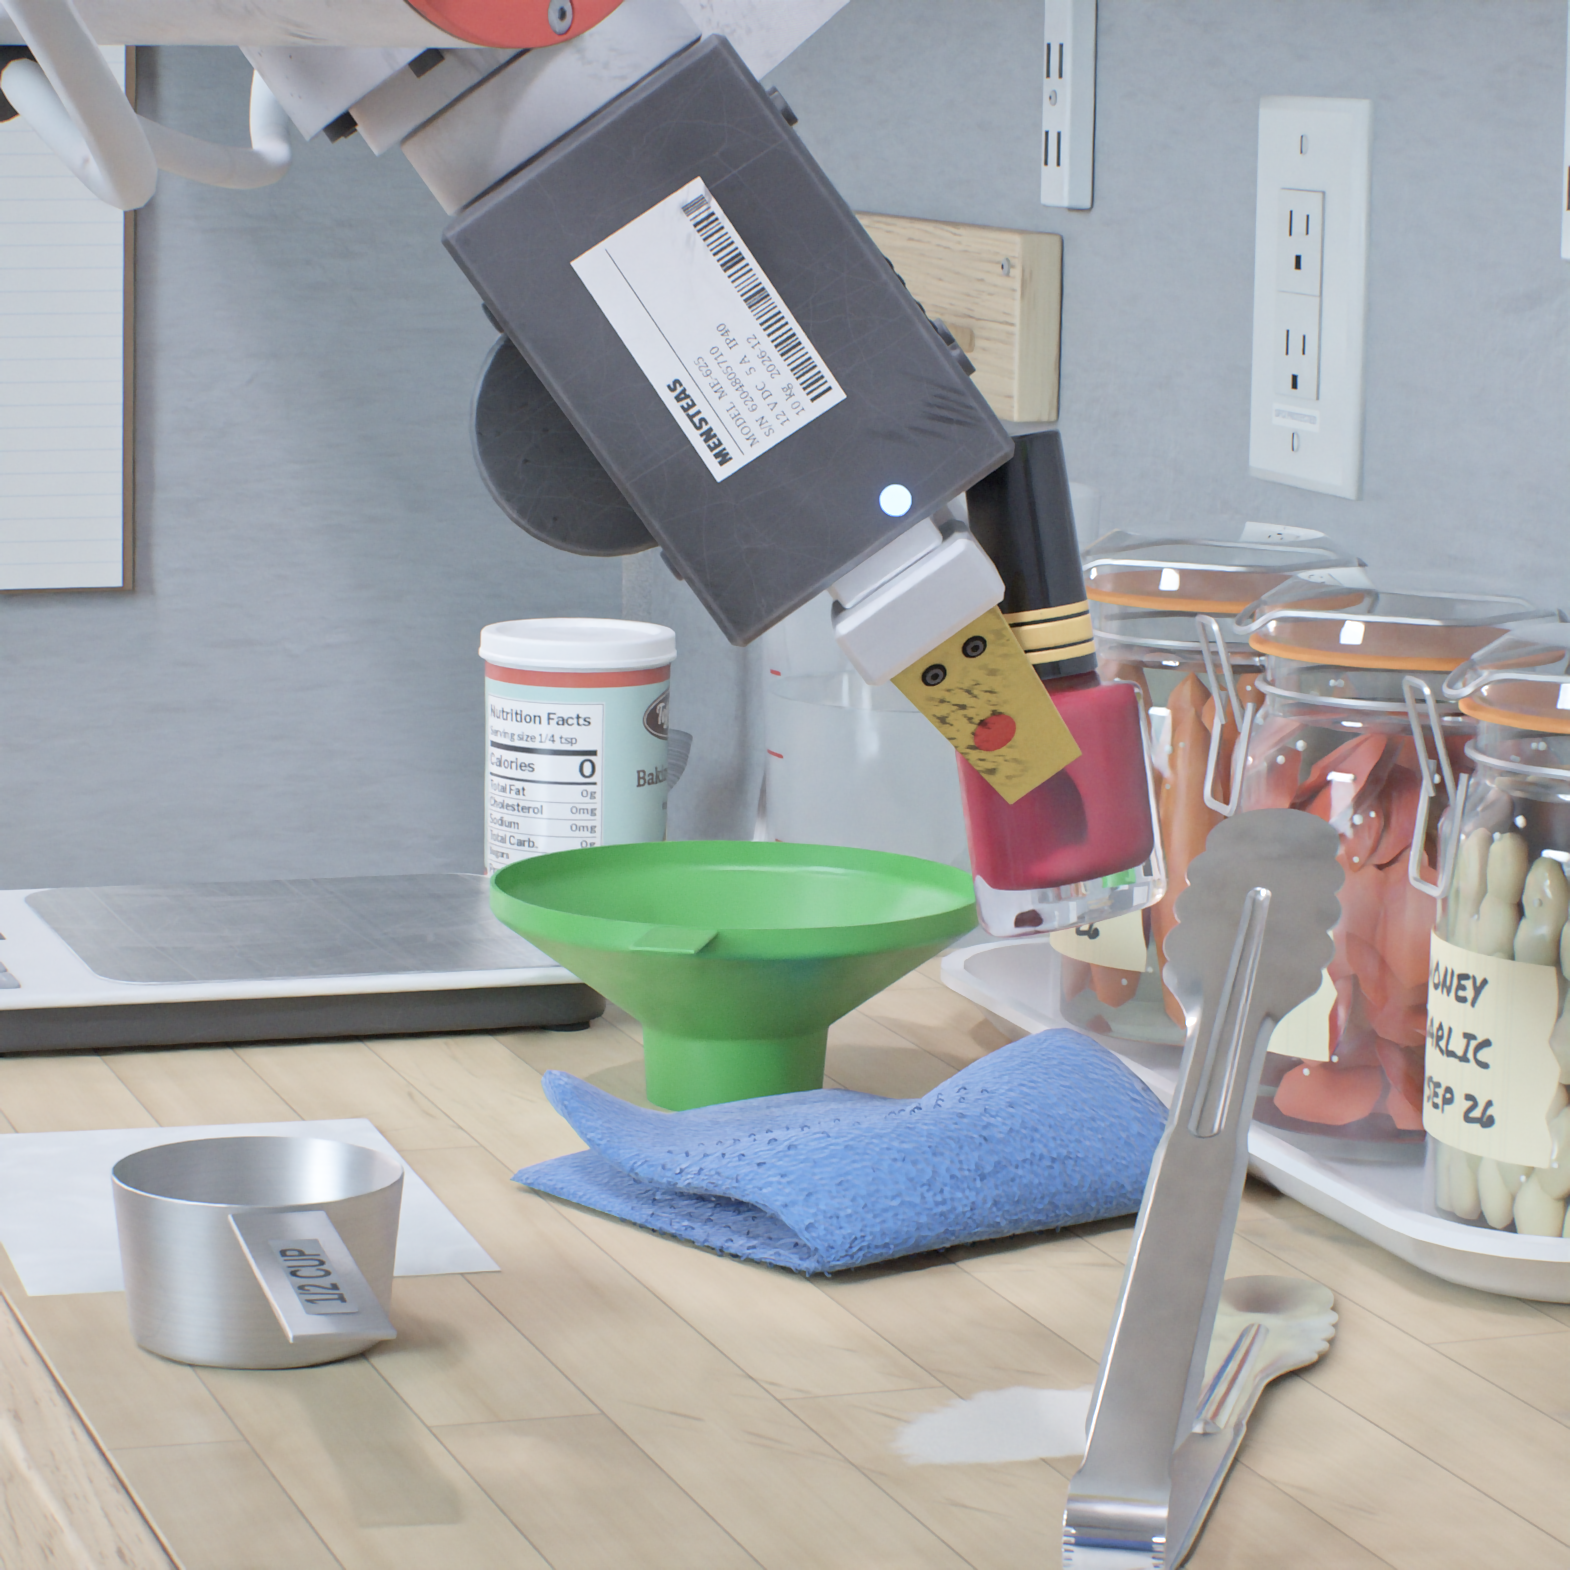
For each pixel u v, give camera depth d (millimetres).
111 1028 1347
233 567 2163
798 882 1369
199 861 2180
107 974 1360
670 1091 1298
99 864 2164
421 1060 1355
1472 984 1122
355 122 761
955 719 760
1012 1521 937
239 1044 1371
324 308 2158
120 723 2157
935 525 756
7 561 2114
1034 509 783
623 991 1274
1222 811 1241
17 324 2097
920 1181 1133
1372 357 1463
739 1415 1008
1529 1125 1113
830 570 748
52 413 2109
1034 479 782
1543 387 1355
